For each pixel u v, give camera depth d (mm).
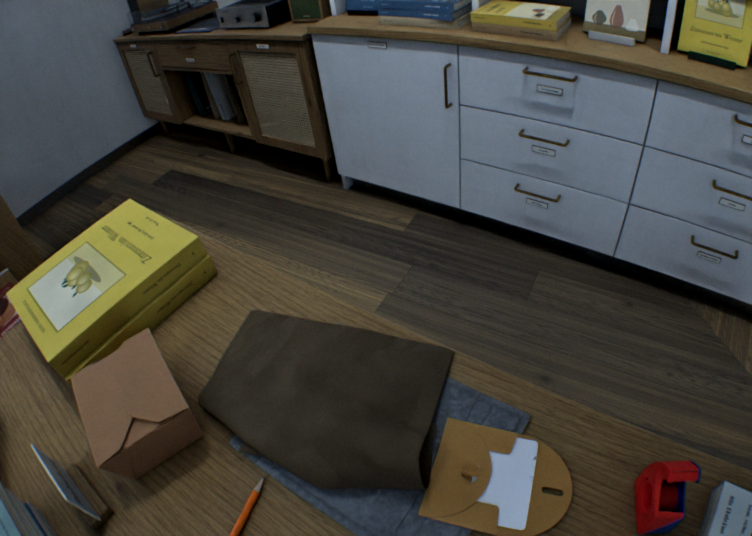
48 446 434
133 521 370
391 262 1708
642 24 1119
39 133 2229
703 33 1020
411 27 1402
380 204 1988
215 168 2427
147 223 622
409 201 1979
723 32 985
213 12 2333
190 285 591
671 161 1146
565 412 416
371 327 525
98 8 2253
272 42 1713
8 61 1920
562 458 382
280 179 2246
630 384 1207
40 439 441
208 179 2347
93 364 436
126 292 517
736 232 1134
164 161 2594
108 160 2686
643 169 1215
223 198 2184
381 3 1424
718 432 1039
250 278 610
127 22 2451
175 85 2398
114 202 2320
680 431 1070
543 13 1222
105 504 373
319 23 1590
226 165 2435
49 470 344
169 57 2181
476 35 1274
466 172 1621
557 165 1386
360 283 1645
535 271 1588
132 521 370
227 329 546
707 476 338
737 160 1018
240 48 1838
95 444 368
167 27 2050
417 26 1405
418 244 1766
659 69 1006
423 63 1431
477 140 1506
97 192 2443
